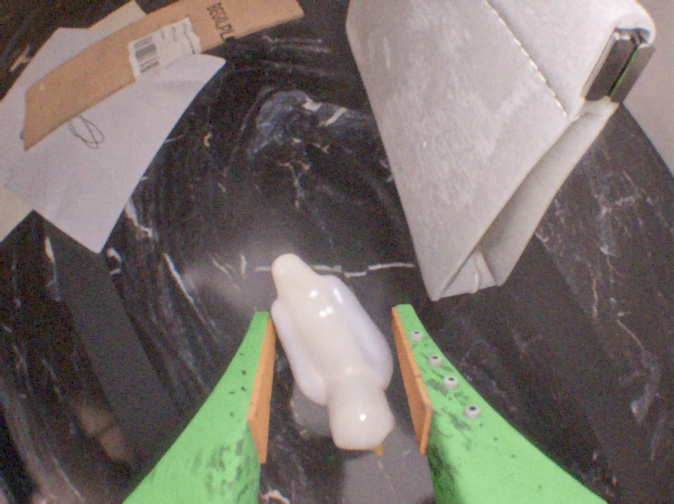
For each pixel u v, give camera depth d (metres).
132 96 0.224
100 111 0.219
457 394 0.069
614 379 0.206
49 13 0.249
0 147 0.203
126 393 0.176
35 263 0.187
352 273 0.208
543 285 0.218
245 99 0.231
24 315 0.177
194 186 0.212
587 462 0.190
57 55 0.231
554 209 0.234
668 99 0.227
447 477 0.055
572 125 0.056
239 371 0.077
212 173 0.215
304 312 0.092
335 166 0.224
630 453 0.192
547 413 0.197
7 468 0.142
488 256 0.101
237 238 0.207
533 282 0.218
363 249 0.212
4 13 0.254
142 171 0.211
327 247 0.211
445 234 0.096
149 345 0.186
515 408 0.196
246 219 0.210
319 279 0.094
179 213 0.207
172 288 0.195
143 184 0.209
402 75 0.105
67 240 0.194
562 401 0.200
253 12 0.248
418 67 0.094
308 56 0.246
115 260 0.195
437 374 0.075
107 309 0.187
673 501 0.181
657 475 0.188
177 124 0.222
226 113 0.227
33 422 0.159
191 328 0.191
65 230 0.195
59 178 0.202
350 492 0.176
